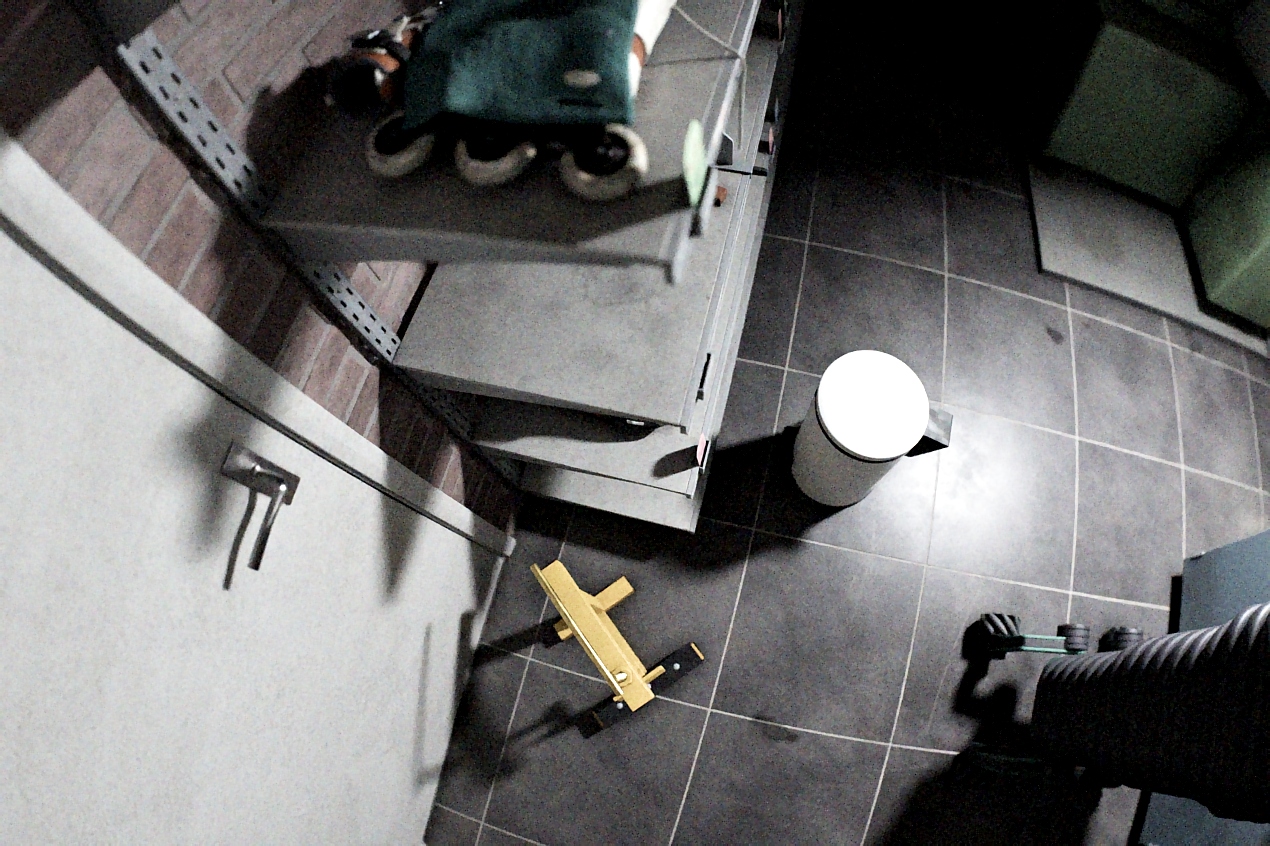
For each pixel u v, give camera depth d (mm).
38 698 341
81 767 383
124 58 320
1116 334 1670
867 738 1346
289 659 775
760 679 1441
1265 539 933
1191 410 1529
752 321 1824
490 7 522
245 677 678
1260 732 386
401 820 1205
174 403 521
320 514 817
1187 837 816
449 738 1443
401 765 1183
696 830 1308
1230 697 477
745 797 1328
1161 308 1646
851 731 1359
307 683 824
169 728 530
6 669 306
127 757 455
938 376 1691
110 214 387
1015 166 1981
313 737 846
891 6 2463
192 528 570
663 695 1453
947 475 1577
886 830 1242
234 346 578
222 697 631
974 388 1663
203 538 589
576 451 1189
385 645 1062
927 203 1938
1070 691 897
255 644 697
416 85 496
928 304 1785
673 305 870
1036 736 973
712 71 556
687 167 445
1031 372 1659
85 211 356
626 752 1405
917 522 1541
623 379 834
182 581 559
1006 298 1765
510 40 473
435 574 1231
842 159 2048
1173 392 1563
